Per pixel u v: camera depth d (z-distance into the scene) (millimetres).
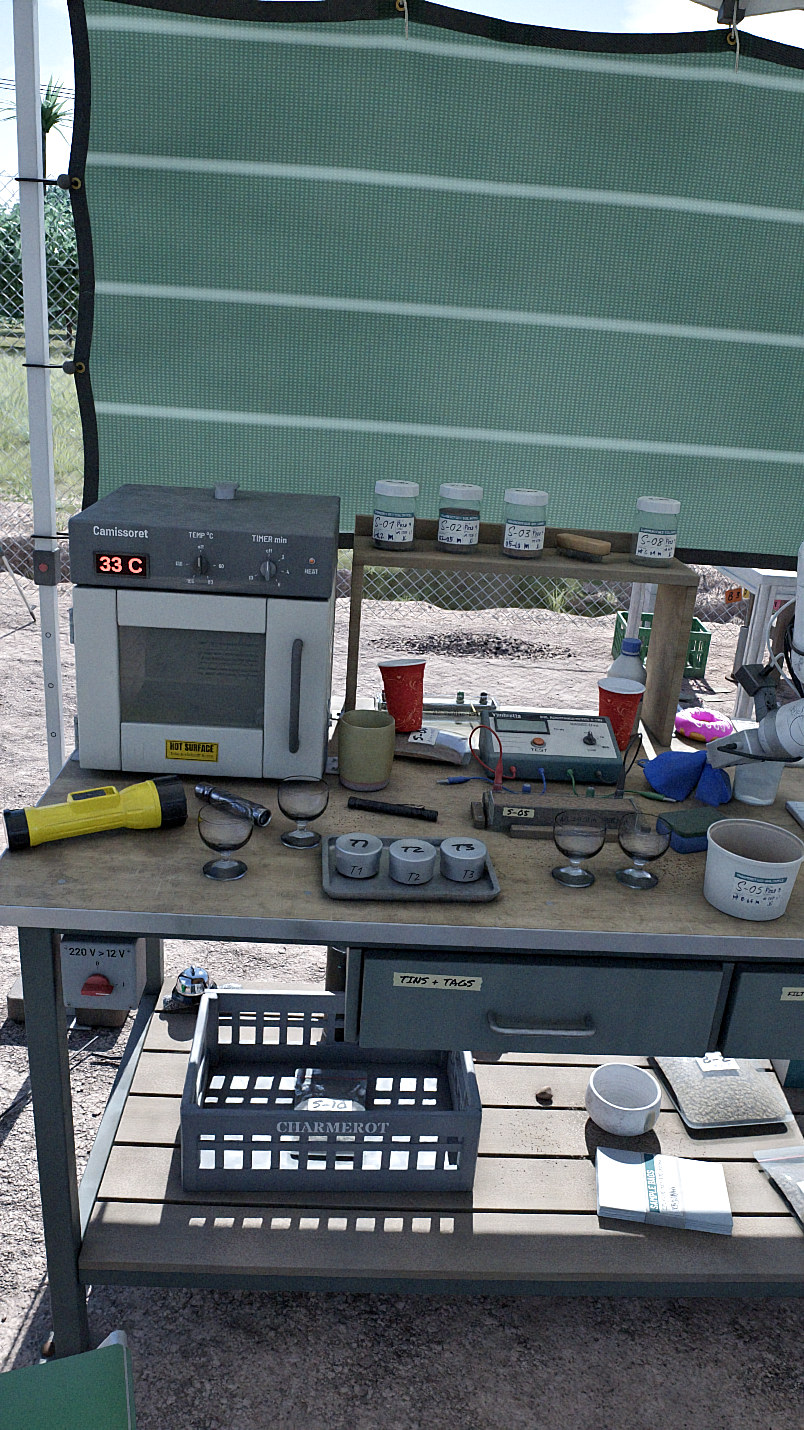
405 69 1577
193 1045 1602
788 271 1708
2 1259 1614
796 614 1290
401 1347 1524
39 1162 1318
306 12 1566
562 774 1559
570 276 1684
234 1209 1490
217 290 1690
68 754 3501
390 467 1804
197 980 1889
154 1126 1633
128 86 1593
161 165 1625
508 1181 1579
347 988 1244
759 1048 1280
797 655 1295
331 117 1604
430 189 1642
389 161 1623
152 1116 1654
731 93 1604
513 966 1223
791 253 1699
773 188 1660
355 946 1225
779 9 1594
